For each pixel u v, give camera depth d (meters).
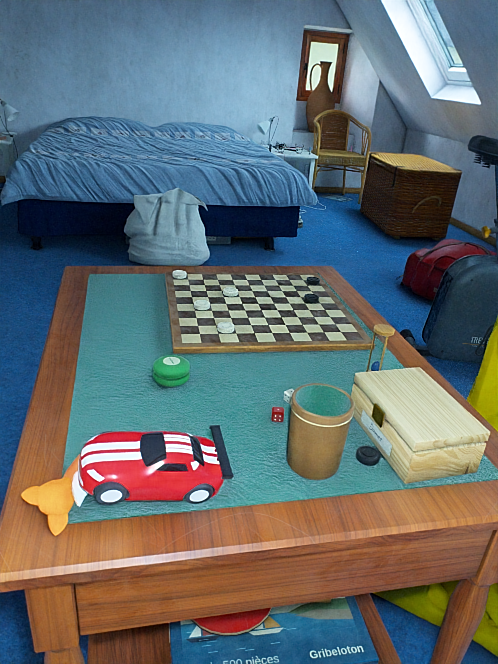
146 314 0.966
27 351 2.270
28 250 3.398
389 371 0.723
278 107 5.233
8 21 4.469
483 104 3.942
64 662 0.583
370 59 5.164
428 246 4.166
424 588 1.240
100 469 0.512
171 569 0.507
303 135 5.604
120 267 1.172
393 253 3.930
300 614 0.920
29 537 0.508
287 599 0.613
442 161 4.991
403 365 0.869
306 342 0.888
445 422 0.625
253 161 3.782
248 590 0.591
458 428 0.616
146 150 3.872
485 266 2.125
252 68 5.025
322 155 5.084
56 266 3.184
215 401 0.734
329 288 1.117
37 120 4.846
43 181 3.165
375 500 0.587
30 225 3.305
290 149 5.142
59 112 4.854
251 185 3.437
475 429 0.617
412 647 1.216
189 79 4.955
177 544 0.514
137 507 0.551
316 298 1.039
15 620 1.203
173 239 3.170
